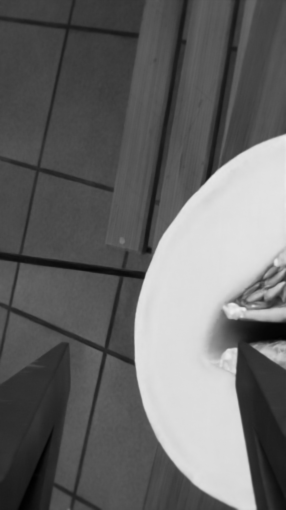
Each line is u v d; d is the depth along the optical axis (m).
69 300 1.725
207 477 0.445
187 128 0.977
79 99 1.739
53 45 1.791
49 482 0.191
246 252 0.439
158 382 0.468
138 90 1.023
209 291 0.451
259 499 0.189
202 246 0.455
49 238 1.767
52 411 0.191
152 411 0.469
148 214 1.008
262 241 0.434
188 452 0.453
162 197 0.993
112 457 1.638
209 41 0.965
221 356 0.447
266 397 0.181
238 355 0.205
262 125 0.544
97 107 1.709
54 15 1.795
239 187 0.443
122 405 1.631
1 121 1.873
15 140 1.843
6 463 0.159
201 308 0.453
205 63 0.967
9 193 1.845
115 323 1.652
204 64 0.968
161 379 0.466
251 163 0.440
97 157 1.701
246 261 0.439
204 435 0.448
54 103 1.780
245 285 0.439
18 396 0.182
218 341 0.455
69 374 0.208
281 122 0.536
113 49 1.692
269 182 0.433
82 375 1.694
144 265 1.617
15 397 0.181
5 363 1.825
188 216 0.462
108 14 1.705
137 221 1.013
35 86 1.816
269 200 0.433
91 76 1.723
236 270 0.442
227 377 0.442
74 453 1.696
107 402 1.653
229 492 0.437
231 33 0.954
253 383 0.191
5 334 1.829
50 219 1.768
